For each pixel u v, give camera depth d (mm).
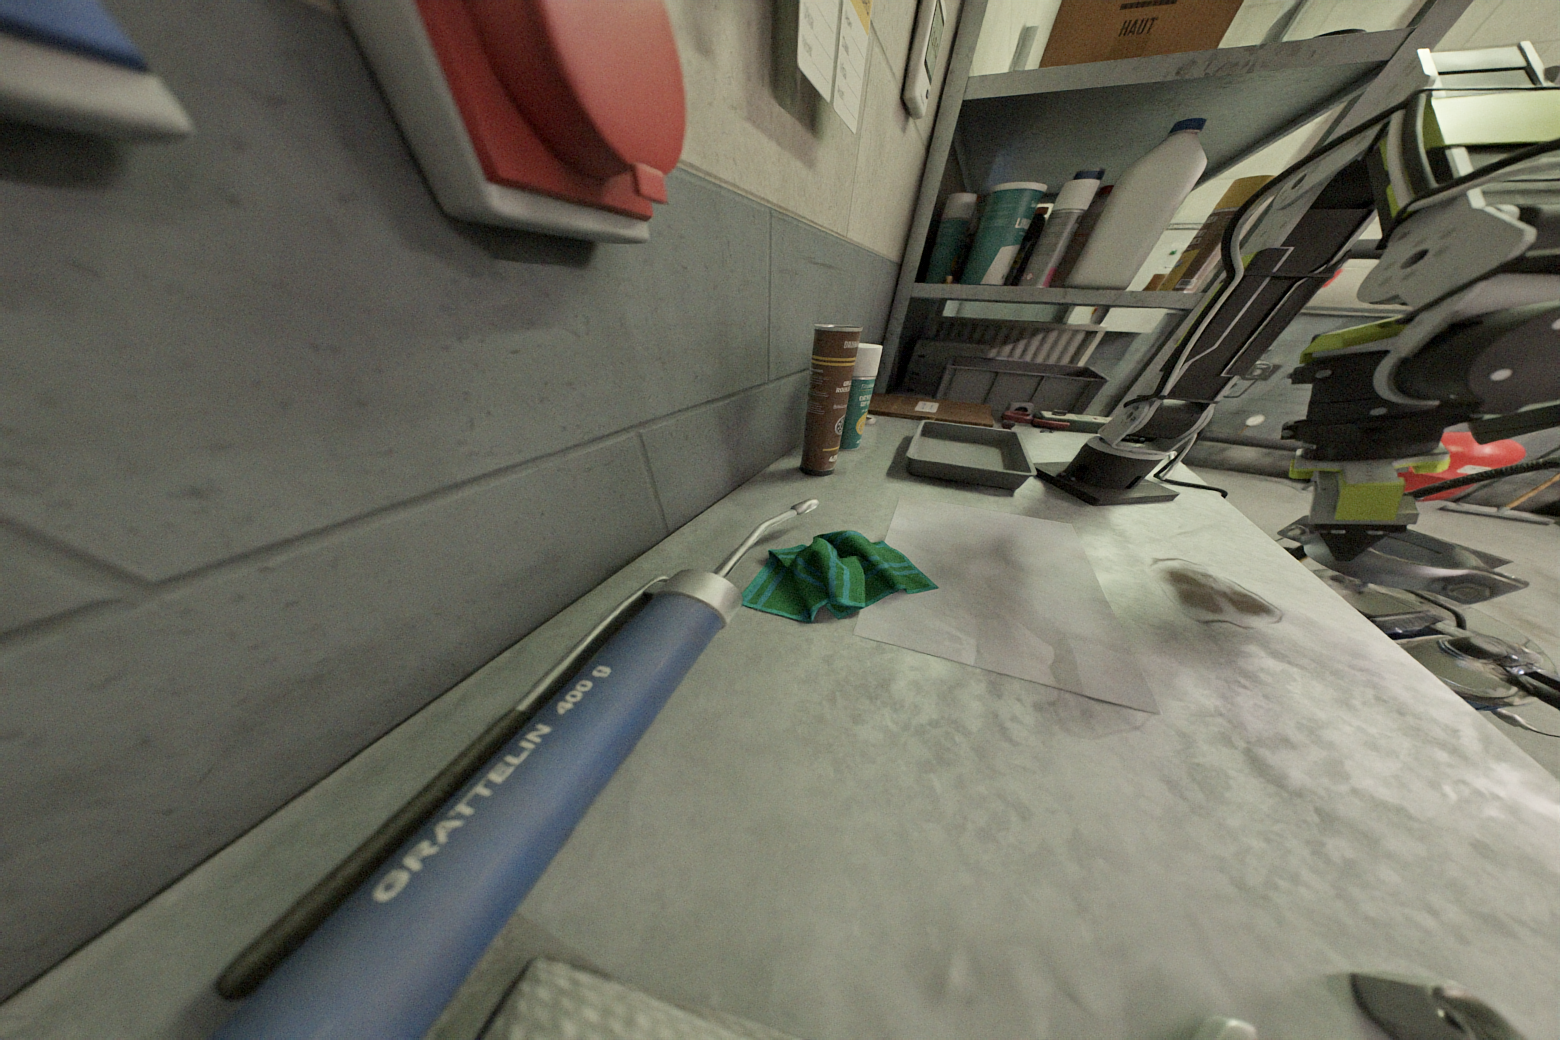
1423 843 190
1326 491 255
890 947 152
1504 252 188
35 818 126
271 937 131
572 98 125
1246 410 2411
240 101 111
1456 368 195
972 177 1107
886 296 827
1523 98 238
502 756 166
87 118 83
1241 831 191
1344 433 262
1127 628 311
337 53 123
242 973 125
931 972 147
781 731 226
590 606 307
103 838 141
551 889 163
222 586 144
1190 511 502
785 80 307
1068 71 584
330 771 201
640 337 274
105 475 115
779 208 364
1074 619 316
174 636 138
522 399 216
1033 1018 138
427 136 135
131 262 106
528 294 199
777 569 356
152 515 124
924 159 702
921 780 206
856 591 308
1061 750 223
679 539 396
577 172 160
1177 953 154
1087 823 192
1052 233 749
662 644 220
